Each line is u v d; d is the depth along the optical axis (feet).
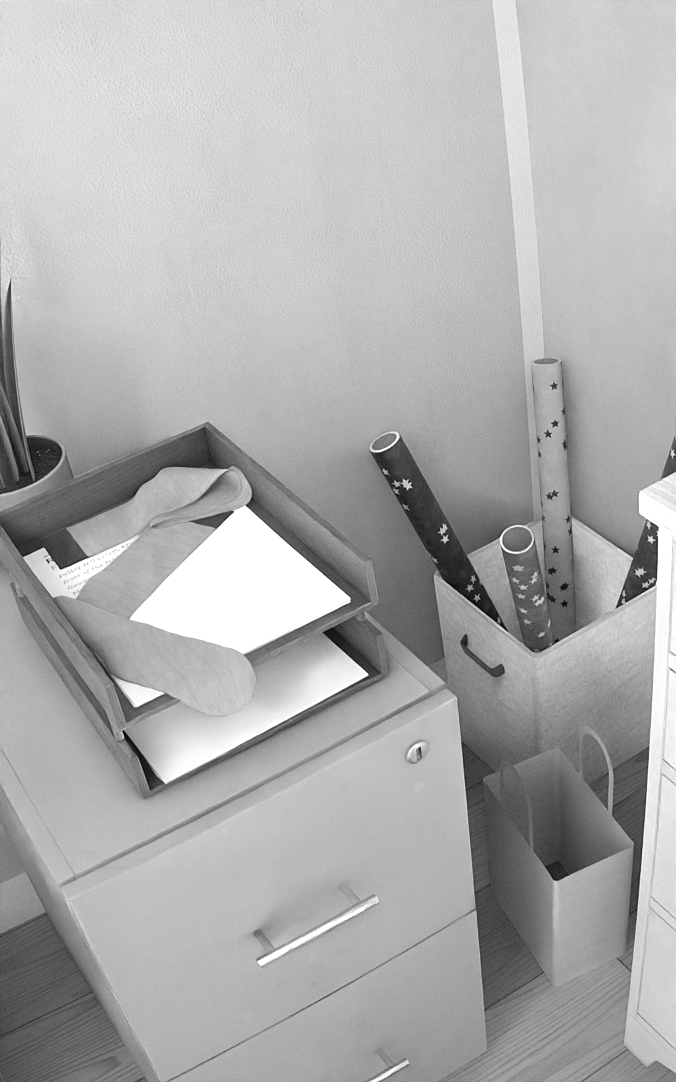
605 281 5.536
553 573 6.360
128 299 4.870
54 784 3.613
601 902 5.080
